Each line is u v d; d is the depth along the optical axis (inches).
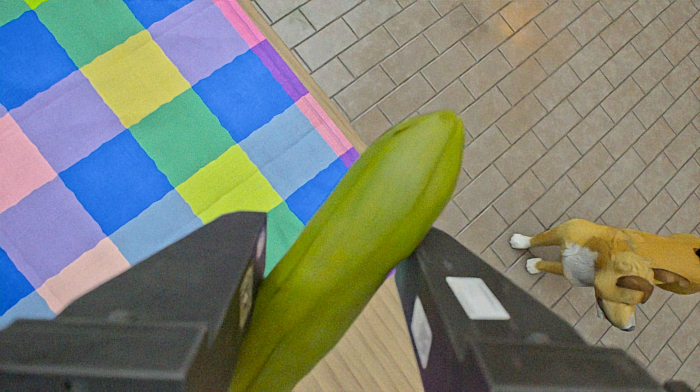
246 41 14.90
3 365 2.27
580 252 39.72
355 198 4.59
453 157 4.55
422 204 4.50
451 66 51.98
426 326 4.09
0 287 12.34
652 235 40.61
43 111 13.23
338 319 4.92
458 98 51.58
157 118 13.90
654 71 58.58
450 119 4.66
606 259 36.23
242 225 5.02
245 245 4.52
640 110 57.13
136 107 13.81
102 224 13.13
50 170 13.03
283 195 14.44
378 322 14.56
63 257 12.78
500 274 4.59
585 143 54.53
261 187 14.32
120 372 2.33
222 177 14.08
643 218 54.85
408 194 4.42
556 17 56.31
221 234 4.72
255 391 5.05
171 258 4.09
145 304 3.35
